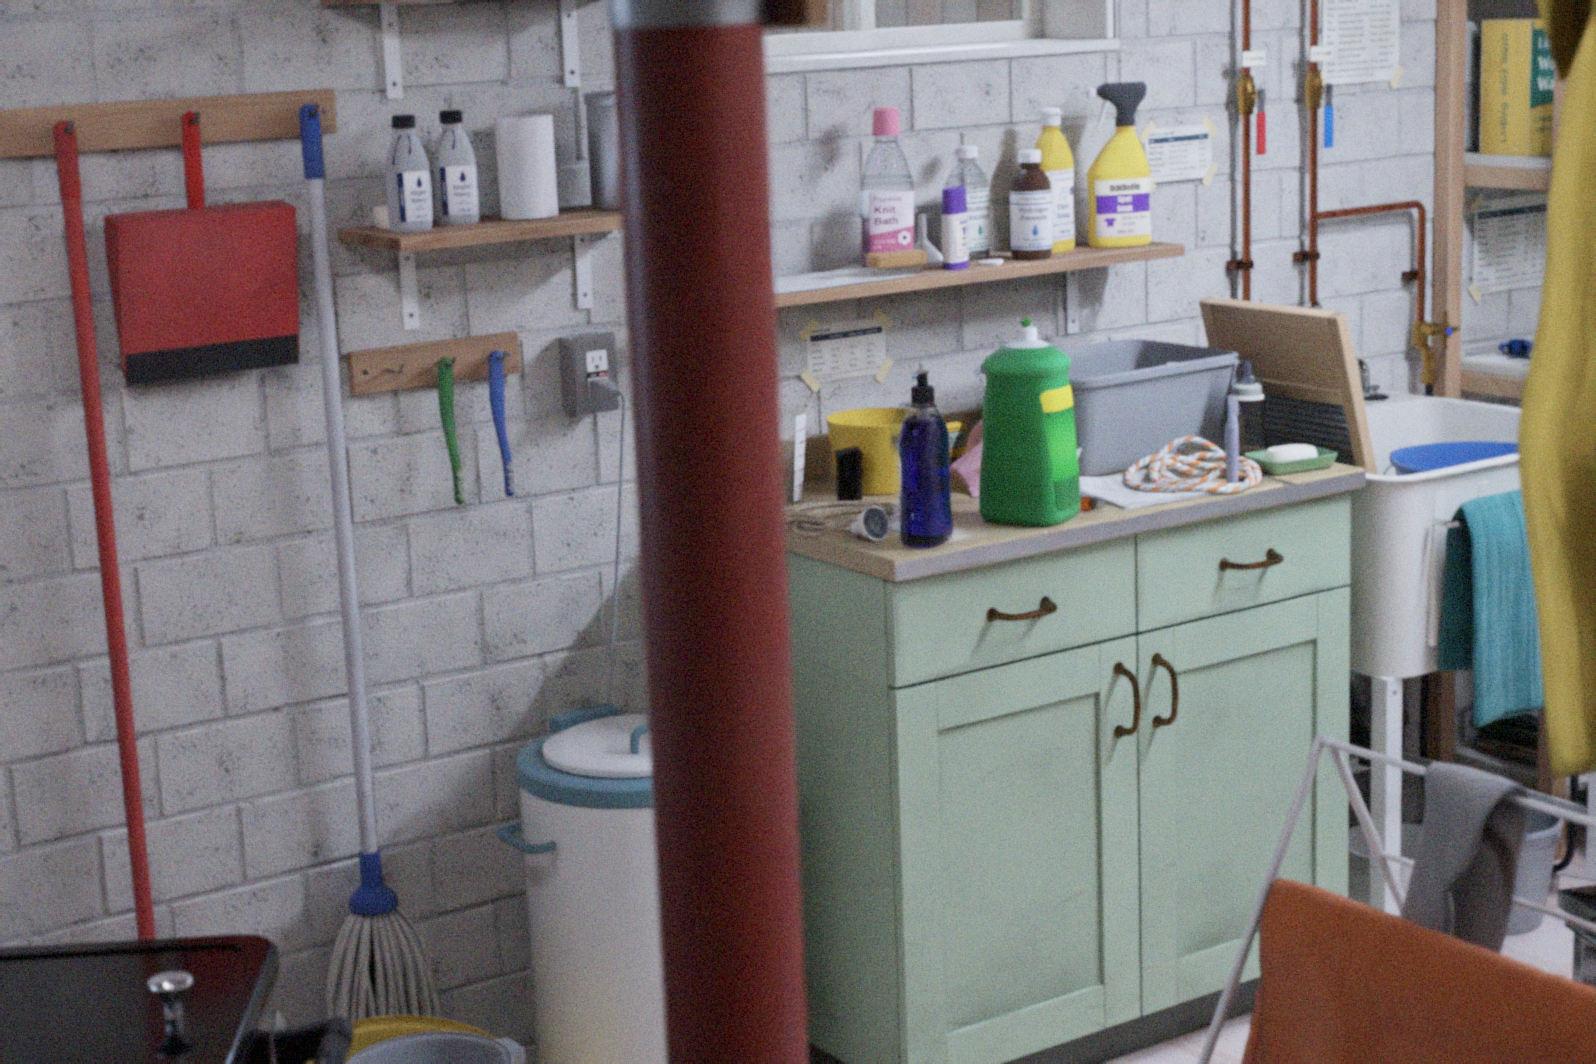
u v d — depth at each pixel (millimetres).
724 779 1297
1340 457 4078
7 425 3330
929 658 3563
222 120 3407
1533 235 4903
